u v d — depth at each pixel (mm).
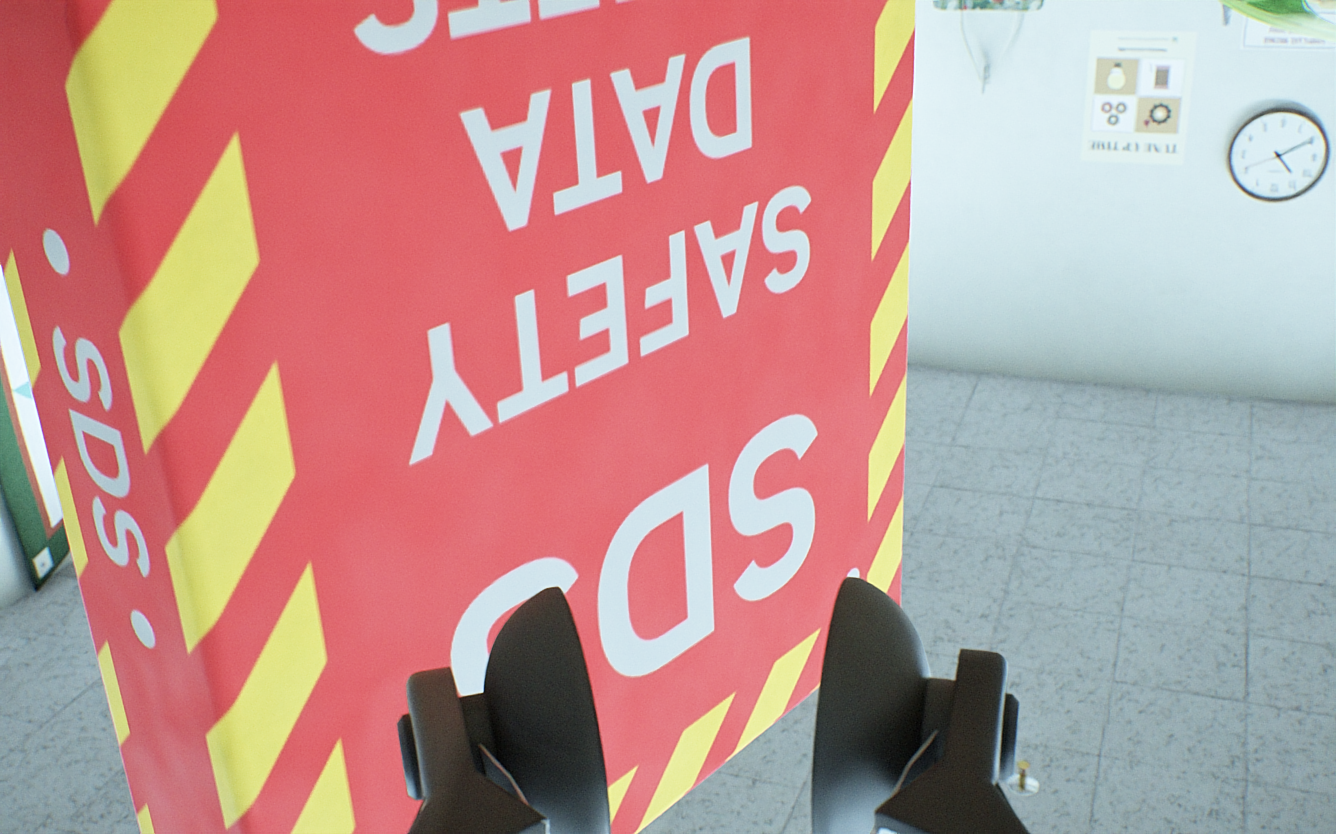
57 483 306
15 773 3335
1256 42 4480
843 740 189
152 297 258
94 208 254
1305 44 4436
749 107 376
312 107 274
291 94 270
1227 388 4951
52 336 283
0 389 3876
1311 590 3811
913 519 4246
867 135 421
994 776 180
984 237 5025
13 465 3947
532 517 350
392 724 331
